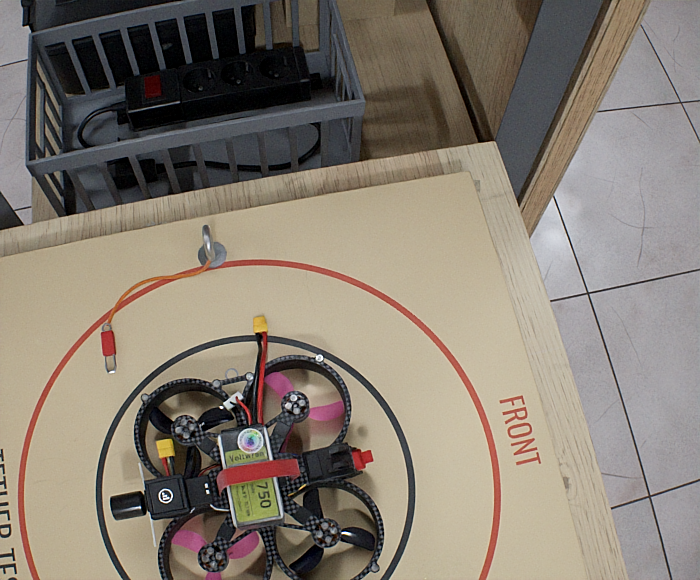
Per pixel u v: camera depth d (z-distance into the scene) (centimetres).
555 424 54.7
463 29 93.5
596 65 63.3
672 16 130.9
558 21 57.2
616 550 51.1
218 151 91.6
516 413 52.4
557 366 56.5
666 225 112.9
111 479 49.8
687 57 126.9
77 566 47.3
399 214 58.1
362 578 47.8
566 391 55.7
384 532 49.0
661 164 117.3
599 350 104.6
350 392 52.7
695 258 110.8
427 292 55.7
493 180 62.6
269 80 90.6
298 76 91.1
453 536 49.0
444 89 96.8
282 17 101.0
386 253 56.9
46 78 87.2
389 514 49.5
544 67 62.8
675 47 127.7
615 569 50.5
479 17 86.6
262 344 53.9
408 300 55.4
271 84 90.4
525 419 52.2
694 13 131.6
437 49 99.4
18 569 47.0
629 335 105.6
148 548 48.1
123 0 85.3
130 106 88.8
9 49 123.5
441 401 52.6
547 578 47.9
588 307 107.1
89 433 51.0
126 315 54.4
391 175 62.5
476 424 52.0
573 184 115.1
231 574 47.6
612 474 97.8
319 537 45.6
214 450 47.6
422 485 50.3
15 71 121.5
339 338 54.2
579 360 104.0
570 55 61.8
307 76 91.0
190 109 90.9
